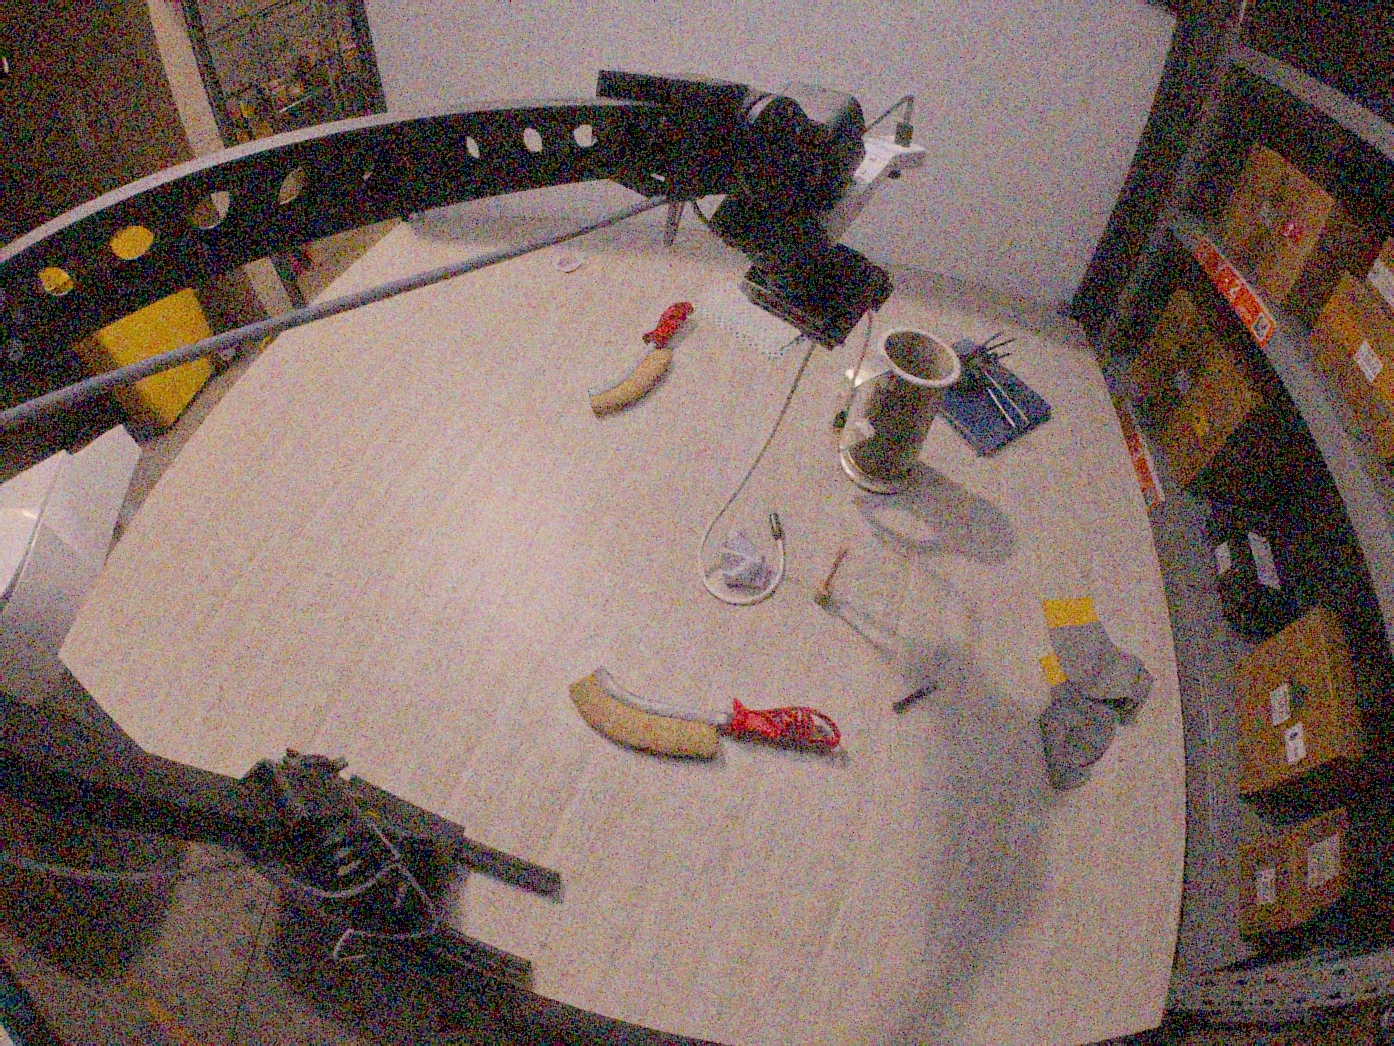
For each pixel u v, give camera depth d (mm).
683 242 1105
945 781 497
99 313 89
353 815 318
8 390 2150
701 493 717
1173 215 839
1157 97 576
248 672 553
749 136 229
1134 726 506
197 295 2146
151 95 1176
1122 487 723
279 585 628
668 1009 373
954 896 424
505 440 773
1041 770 492
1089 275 904
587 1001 376
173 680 534
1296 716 464
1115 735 503
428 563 654
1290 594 674
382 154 156
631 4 761
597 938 415
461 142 177
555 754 524
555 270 1044
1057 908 397
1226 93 562
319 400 838
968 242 978
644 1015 369
